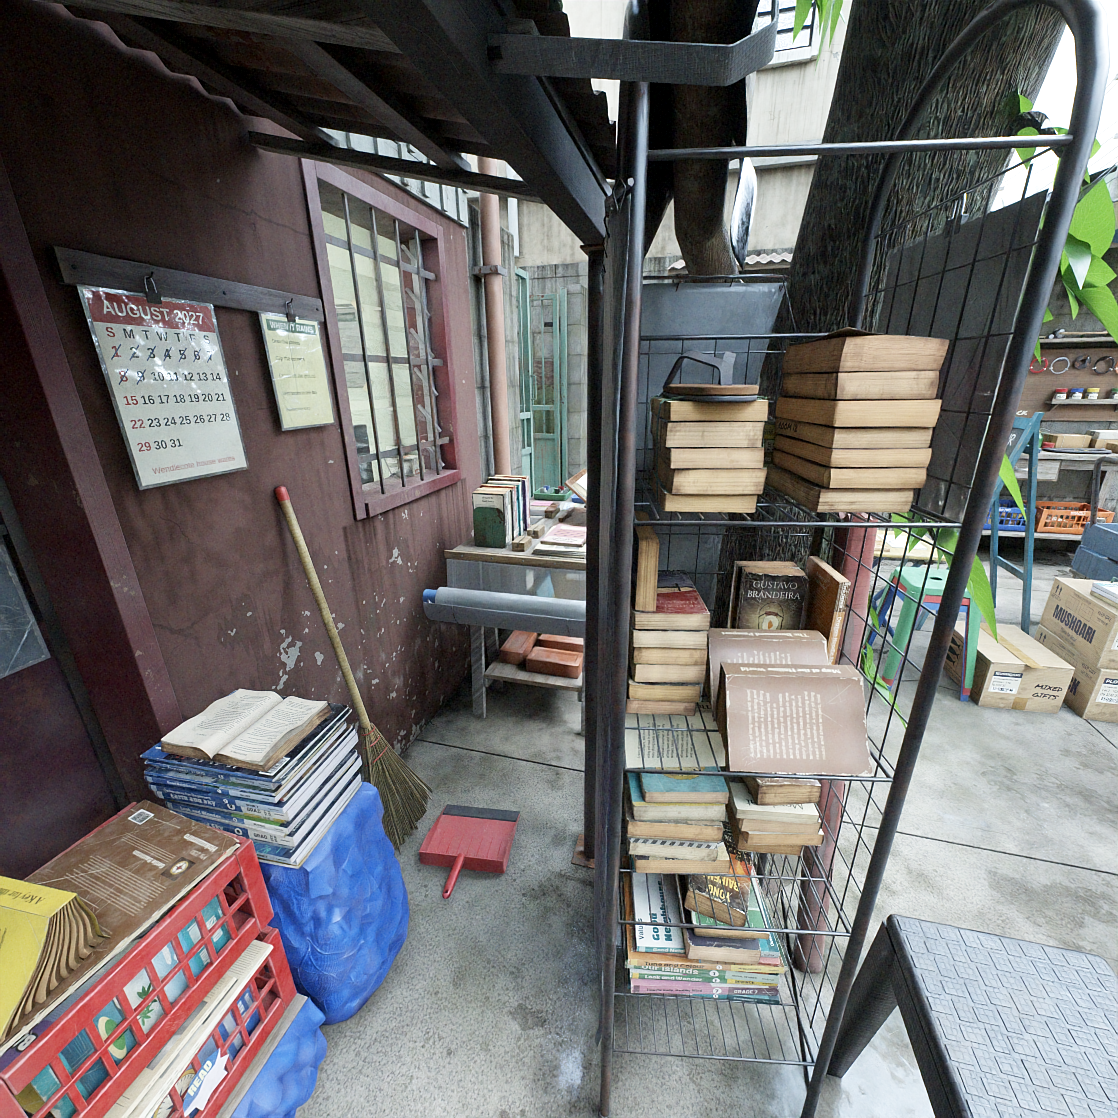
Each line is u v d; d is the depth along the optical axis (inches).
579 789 66.35
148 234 34.90
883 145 16.45
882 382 19.86
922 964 29.70
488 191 38.40
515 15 18.70
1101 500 145.18
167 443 36.44
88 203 31.47
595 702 49.40
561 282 166.66
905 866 55.49
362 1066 39.71
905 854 56.89
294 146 40.31
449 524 80.63
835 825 39.59
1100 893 52.40
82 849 30.77
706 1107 37.30
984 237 20.62
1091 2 15.78
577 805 63.86
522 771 69.50
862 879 54.11
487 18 15.86
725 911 33.45
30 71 28.38
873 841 58.52
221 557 42.33
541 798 64.99
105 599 34.72
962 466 21.82
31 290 28.91
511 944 48.20
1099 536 100.84
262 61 30.08
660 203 31.06
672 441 21.13
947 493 22.05
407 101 31.18
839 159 29.35
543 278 167.72
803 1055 40.61
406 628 70.93
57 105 29.64
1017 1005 27.72
